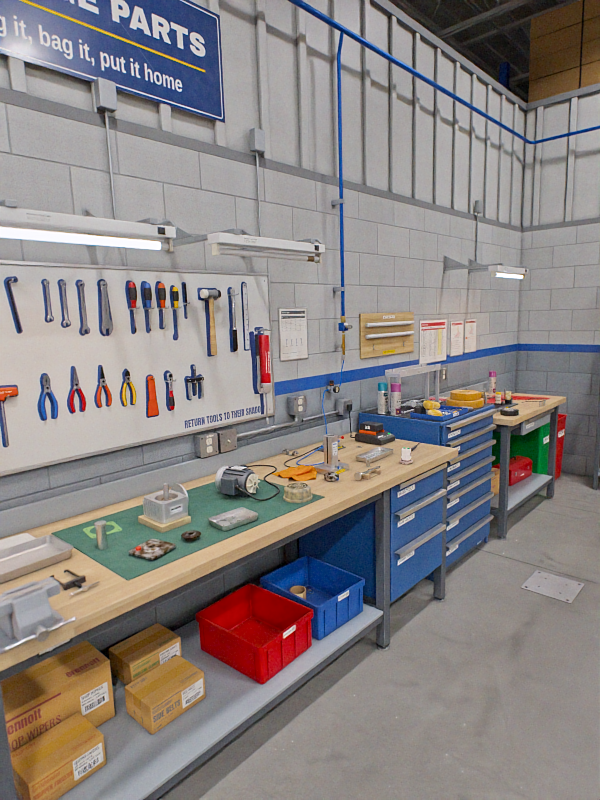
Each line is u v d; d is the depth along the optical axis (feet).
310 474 8.123
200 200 7.928
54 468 6.675
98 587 4.933
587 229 15.947
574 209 16.193
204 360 8.180
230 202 8.348
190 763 5.720
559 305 16.784
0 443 6.127
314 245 7.639
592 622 9.110
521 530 12.973
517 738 6.702
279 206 9.139
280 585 8.774
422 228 12.677
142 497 7.397
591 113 15.531
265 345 8.845
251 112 8.620
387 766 6.348
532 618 9.282
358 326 11.140
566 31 16.606
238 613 8.126
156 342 7.527
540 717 7.033
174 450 7.991
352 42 10.317
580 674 7.832
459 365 14.793
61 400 6.603
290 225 9.379
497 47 27.982
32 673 6.020
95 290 6.798
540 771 6.214
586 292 16.210
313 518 6.616
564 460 17.360
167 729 6.116
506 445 12.085
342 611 8.005
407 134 12.015
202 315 8.075
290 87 9.209
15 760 5.310
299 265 9.643
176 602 8.278
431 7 23.878
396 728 6.923
